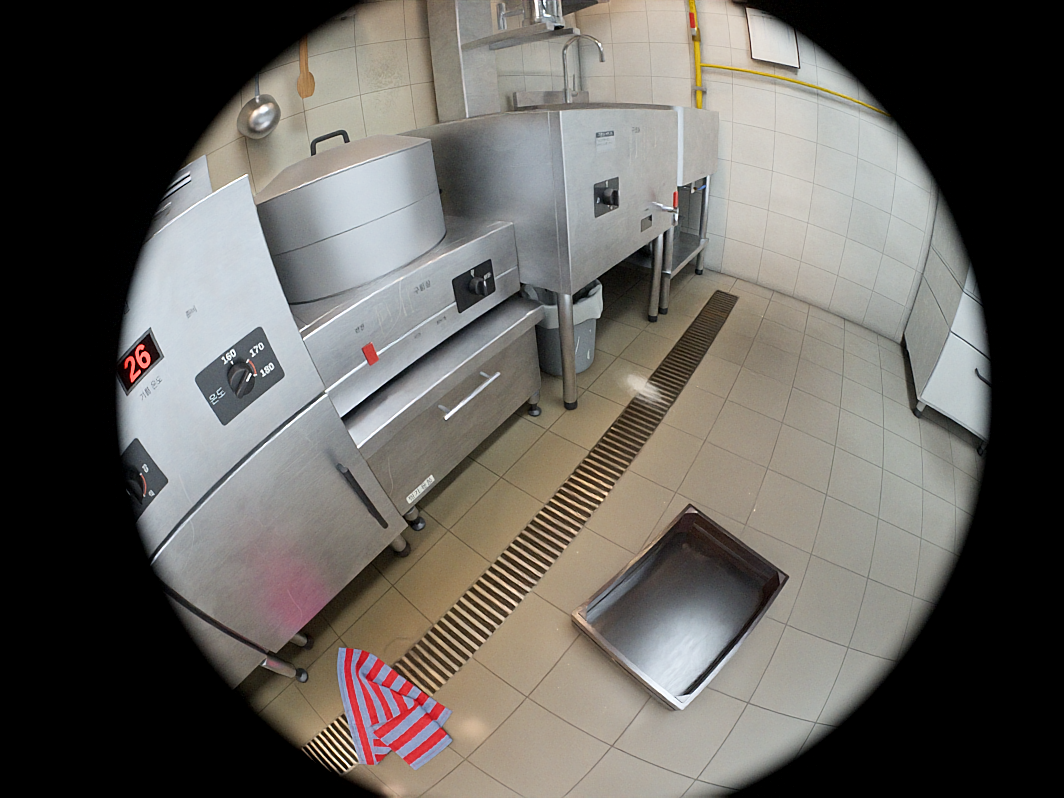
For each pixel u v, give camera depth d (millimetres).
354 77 778
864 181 1061
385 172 575
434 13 736
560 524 902
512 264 900
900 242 1089
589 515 925
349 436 562
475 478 1016
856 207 1164
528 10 652
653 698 572
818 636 589
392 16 709
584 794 416
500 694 601
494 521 917
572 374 1092
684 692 563
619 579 707
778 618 651
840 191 1175
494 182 801
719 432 1070
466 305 831
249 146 639
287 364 436
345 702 548
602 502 938
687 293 1675
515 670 642
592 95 1592
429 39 879
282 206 508
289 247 565
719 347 1367
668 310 1570
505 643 688
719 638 639
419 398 724
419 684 610
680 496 929
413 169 629
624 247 1001
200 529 352
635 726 530
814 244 1416
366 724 516
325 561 582
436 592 778
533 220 808
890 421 1012
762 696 523
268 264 363
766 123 1205
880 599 597
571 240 797
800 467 943
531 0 622
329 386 618
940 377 841
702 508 896
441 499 970
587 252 864
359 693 572
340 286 642
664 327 1478
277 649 502
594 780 442
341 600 747
